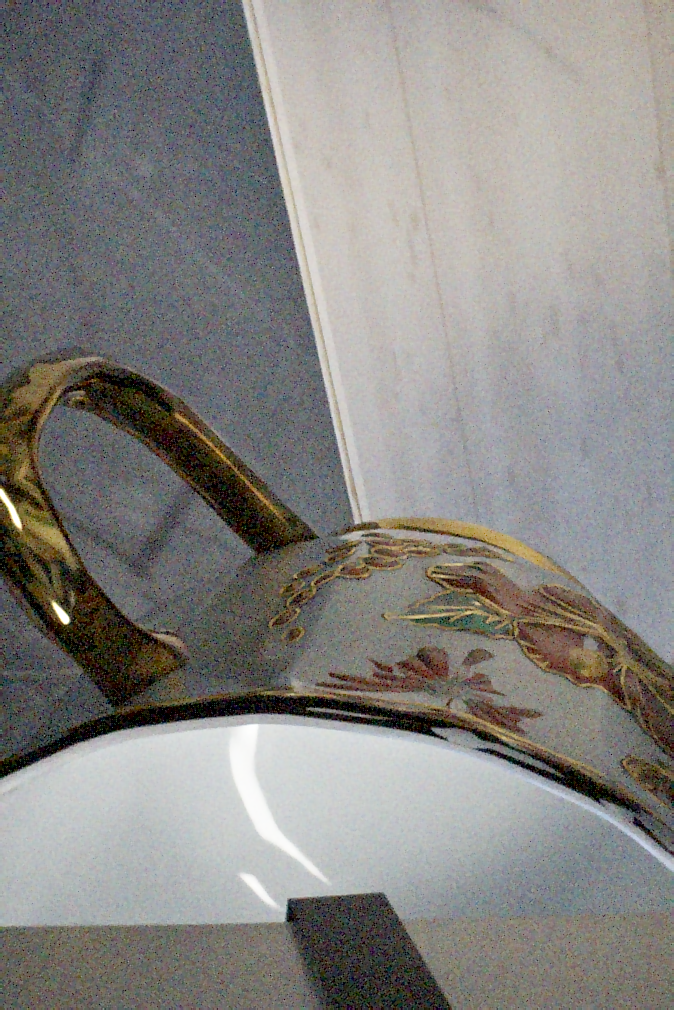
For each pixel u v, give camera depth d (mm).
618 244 371
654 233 368
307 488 1654
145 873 231
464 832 236
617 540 416
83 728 163
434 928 121
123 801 228
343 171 379
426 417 410
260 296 1544
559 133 360
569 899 235
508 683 175
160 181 1503
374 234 386
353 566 192
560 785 158
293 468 1645
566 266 378
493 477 415
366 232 386
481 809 235
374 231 385
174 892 234
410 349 401
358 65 363
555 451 406
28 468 164
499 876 238
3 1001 110
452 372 401
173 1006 109
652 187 362
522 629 186
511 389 400
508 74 356
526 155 365
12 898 208
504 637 183
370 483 426
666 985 111
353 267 392
